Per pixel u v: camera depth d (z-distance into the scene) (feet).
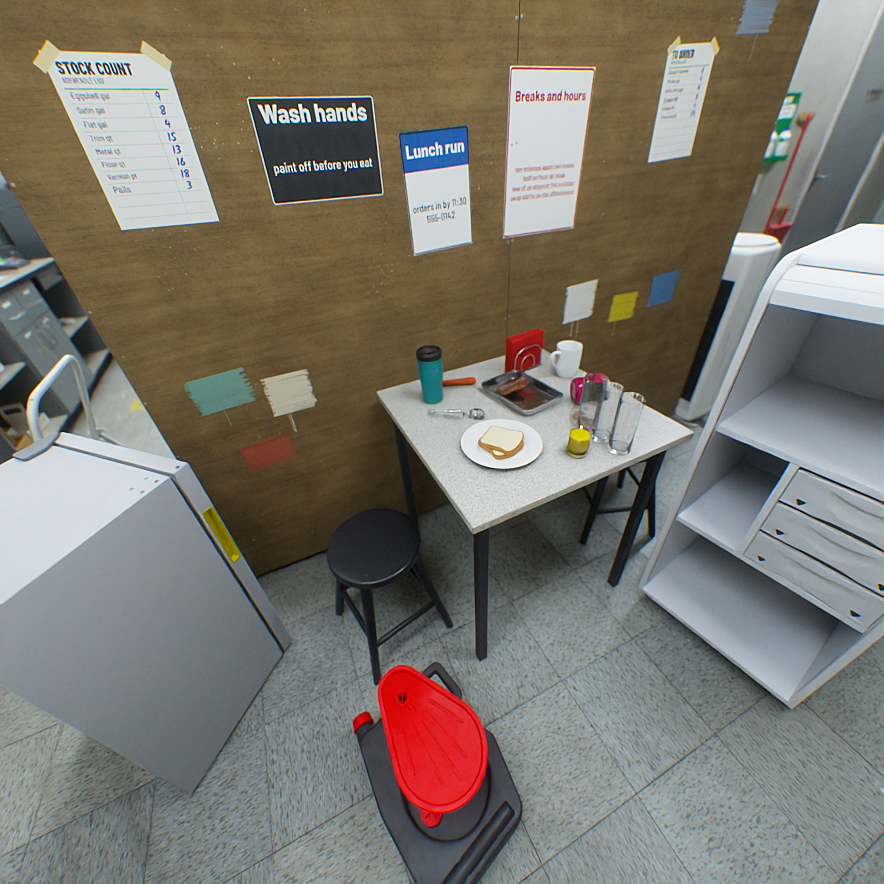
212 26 2.606
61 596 2.331
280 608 5.004
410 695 3.031
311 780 3.587
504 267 4.445
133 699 2.861
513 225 4.223
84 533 2.450
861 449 2.903
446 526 5.908
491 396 4.191
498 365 4.775
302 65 2.886
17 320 8.066
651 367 6.569
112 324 3.215
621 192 4.573
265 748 3.810
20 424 8.080
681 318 6.229
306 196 3.312
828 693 3.853
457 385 4.439
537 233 4.396
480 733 2.710
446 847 2.793
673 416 7.793
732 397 3.140
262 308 3.621
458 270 4.232
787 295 2.518
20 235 10.329
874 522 2.666
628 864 3.039
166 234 3.062
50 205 2.722
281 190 3.219
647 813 3.260
